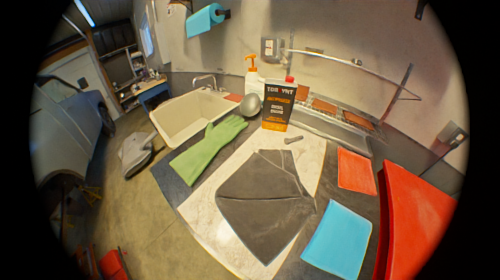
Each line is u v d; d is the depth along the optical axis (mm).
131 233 532
